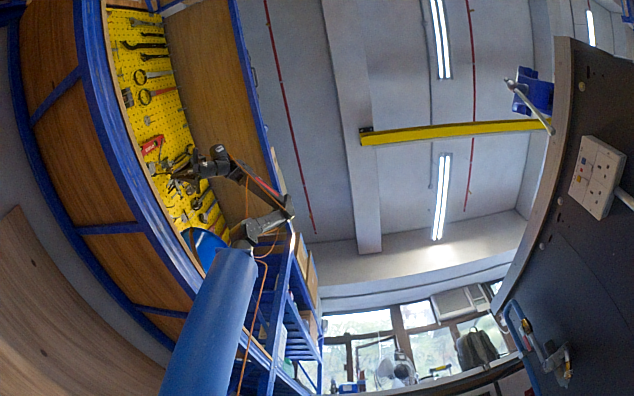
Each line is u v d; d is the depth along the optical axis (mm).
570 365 238
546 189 470
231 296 455
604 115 240
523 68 521
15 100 284
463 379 1173
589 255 310
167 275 671
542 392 329
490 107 2390
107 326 635
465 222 3153
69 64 327
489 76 2207
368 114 2183
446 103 2415
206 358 317
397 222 3222
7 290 191
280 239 2130
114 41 737
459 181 2894
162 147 1181
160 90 1127
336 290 2733
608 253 247
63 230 537
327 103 2476
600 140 265
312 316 2144
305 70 2306
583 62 256
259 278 2020
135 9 892
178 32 1195
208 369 302
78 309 509
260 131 1510
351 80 2033
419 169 2827
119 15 719
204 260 834
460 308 2453
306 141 2689
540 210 501
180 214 1288
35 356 183
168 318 843
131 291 765
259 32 2099
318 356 2043
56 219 513
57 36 275
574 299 338
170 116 1264
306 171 2871
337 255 3121
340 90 2081
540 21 1597
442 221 2739
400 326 2536
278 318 1241
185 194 1368
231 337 388
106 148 387
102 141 378
